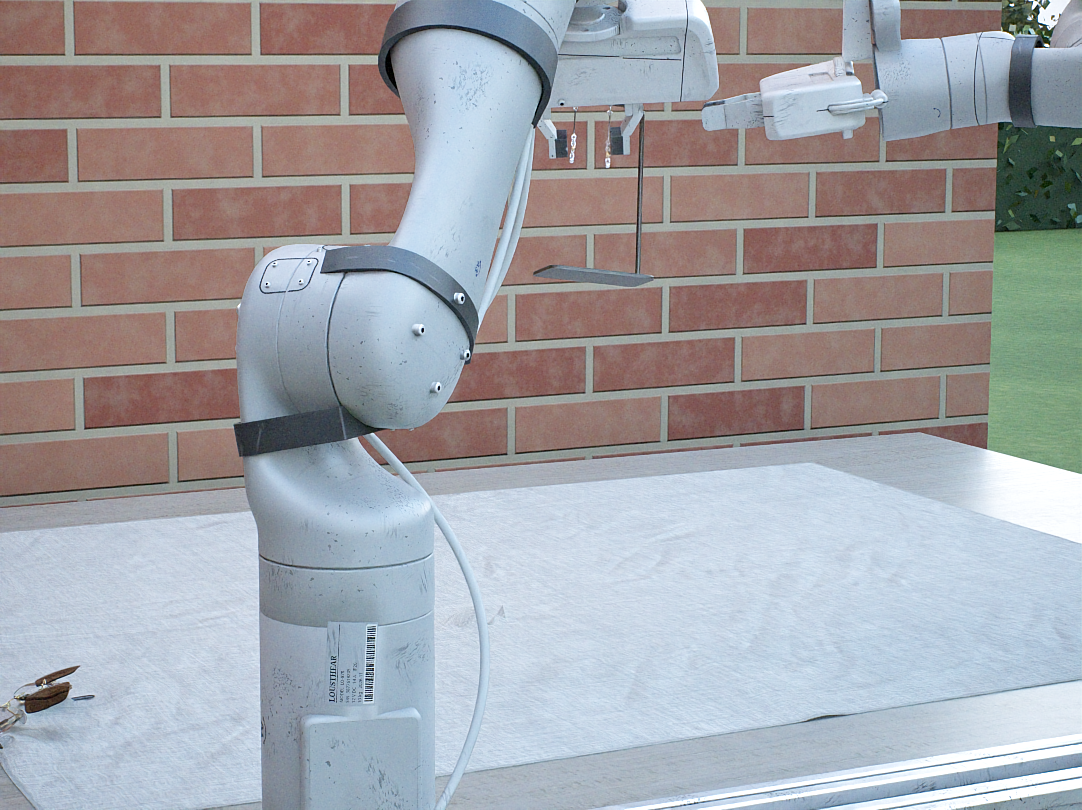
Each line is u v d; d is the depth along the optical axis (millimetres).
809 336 2891
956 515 2373
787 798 1402
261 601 1230
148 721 1650
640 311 2780
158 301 2515
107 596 2019
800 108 1729
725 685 1748
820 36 2838
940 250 2960
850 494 2480
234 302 2553
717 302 2825
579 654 1835
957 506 2418
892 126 1796
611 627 1917
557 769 1551
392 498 1218
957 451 2745
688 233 2794
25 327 2454
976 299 2996
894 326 2945
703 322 2820
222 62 2509
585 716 1668
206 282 2536
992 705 1702
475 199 1219
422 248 1186
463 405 2693
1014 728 1646
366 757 1213
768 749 1596
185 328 2532
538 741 1609
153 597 2016
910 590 2051
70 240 2463
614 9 1800
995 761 1470
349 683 1205
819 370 2904
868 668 1797
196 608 1978
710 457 2700
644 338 2787
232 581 2076
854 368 2927
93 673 1772
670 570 2123
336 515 1195
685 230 2792
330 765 1209
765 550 2209
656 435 2813
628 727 1642
